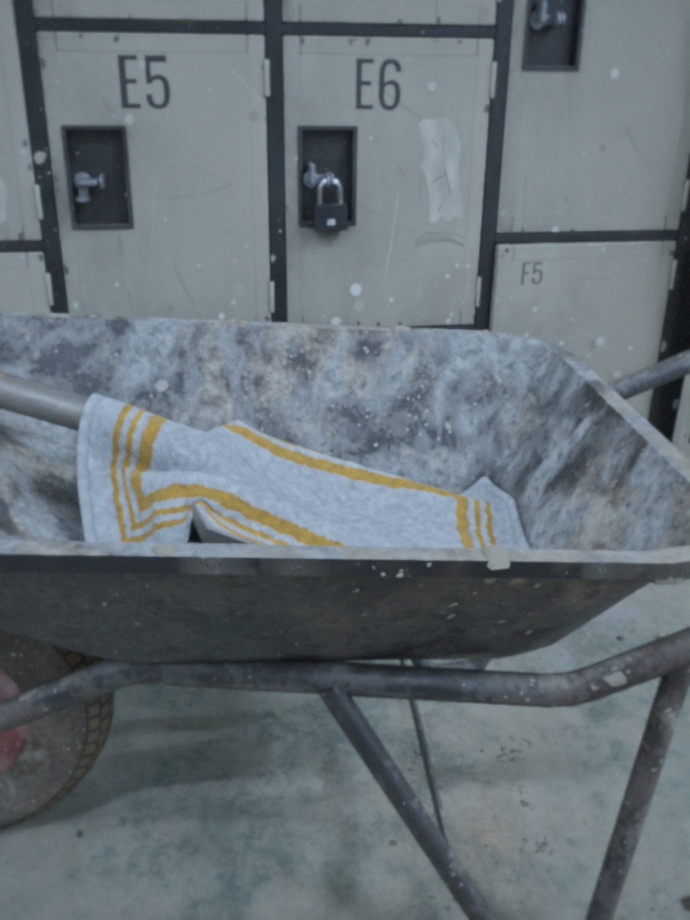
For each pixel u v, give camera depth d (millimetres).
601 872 877
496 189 1280
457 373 1185
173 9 1128
